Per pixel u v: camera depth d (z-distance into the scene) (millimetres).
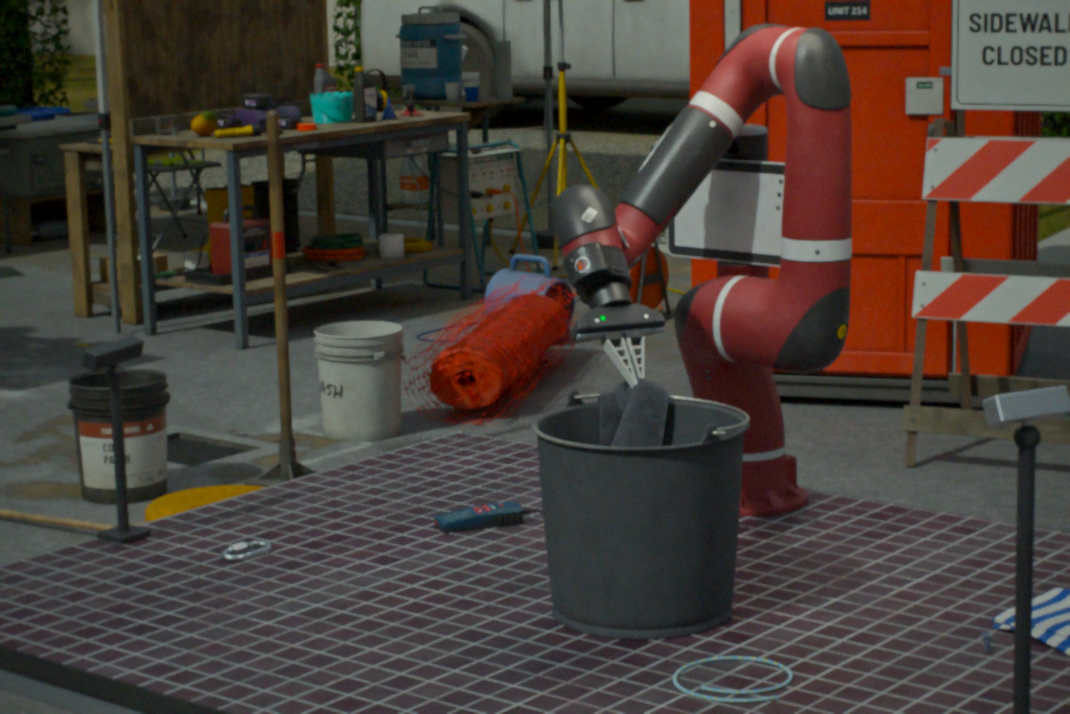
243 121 9727
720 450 2925
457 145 10188
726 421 3081
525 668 2846
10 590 3228
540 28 14790
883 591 3133
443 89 11681
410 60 11669
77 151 9905
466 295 10303
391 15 15581
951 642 2910
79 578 3280
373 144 9854
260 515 3605
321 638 2982
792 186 3322
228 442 7627
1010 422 2249
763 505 3559
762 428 3552
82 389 6764
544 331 8471
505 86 11650
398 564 3315
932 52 7555
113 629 3040
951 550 3325
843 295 3346
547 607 3094
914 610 3046
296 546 3422
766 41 3370
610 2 14424
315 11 10496
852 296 7808
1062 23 6867
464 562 3318
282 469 7020
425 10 15374
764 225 3487
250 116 9694
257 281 9468
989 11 6957
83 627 3051
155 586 3232
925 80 7574
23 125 12556
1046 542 3355
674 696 2733
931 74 7570
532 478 3803
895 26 7589
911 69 7601
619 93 14472
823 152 3299
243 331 9224
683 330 3499
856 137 7698
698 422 3125
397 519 3563
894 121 7651
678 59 14170
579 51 14627
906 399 7842
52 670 2921
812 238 3316
